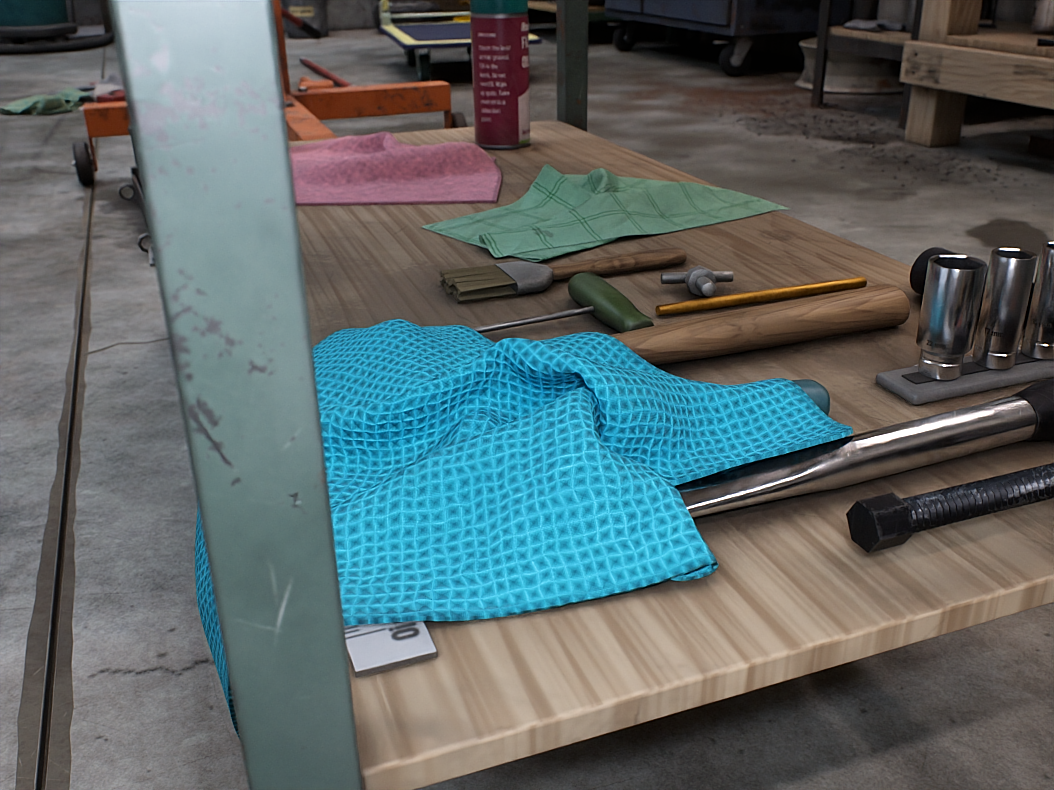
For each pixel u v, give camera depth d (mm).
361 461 466
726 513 436
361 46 4611
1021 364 561
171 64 206
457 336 603
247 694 272
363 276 745
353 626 365
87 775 628
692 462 463
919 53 2267
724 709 672
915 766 624
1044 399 476
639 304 680
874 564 400
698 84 3333
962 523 426
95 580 818
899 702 675
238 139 216
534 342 459
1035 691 683
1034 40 2119
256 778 284
